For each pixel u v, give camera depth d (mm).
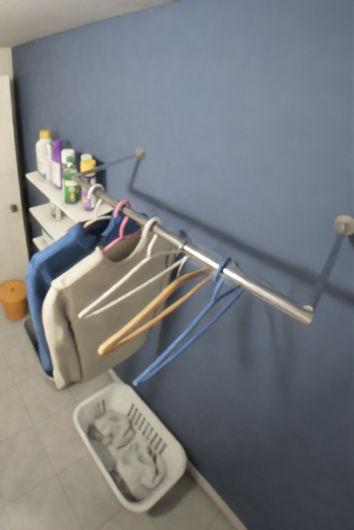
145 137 945
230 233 664
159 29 811
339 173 409
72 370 681
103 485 765
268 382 520
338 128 407
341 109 398
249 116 591
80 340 650
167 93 827
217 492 628
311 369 422
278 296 303
